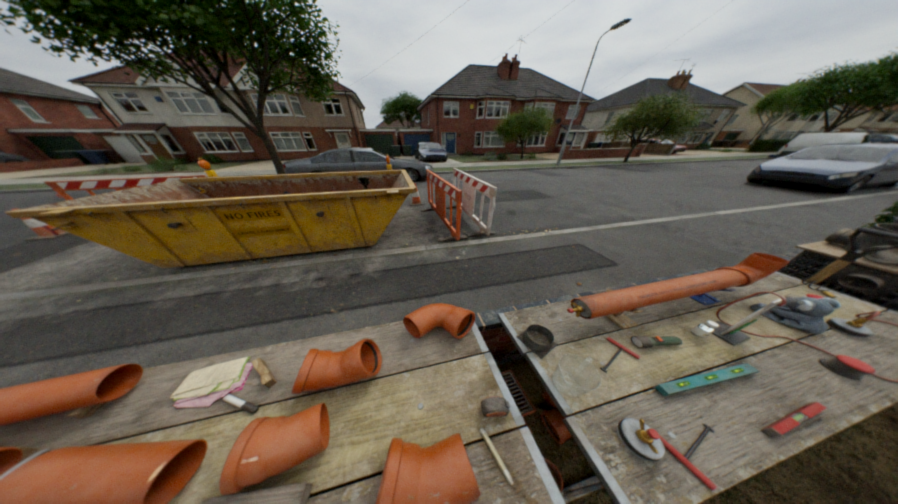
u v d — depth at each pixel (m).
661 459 0.552
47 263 2.455
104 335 1.533
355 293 1.927
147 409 0.585
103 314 1.720
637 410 0.651
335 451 0.503
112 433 0.538
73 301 1.864
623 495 0.497
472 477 0.405
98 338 1.510
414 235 3.077
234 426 0.549
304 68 7.393
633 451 0.558
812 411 0.618
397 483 0.390
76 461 0.419
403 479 0.395
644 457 0.542
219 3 4.972
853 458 0.917
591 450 0.569
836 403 0.664
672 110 9.340
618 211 3.988
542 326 0.885
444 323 0.763
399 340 0.779
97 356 1.383
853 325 0.887
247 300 1.855
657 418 0.633
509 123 13.052
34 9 3.742
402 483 0.391
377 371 0.632
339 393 0.618
